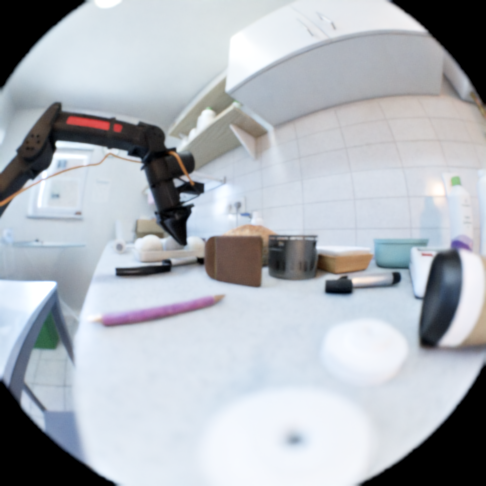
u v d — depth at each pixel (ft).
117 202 5.088
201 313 0.441
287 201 2.069
